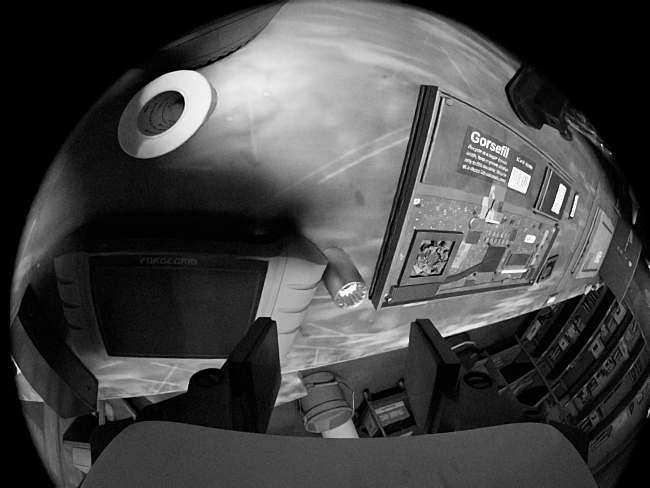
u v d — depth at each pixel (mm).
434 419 83
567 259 447
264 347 96
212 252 164
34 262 97
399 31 92
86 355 163
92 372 222
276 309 216
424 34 92
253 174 168
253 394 83
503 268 328
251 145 151
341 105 147
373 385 2288
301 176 183
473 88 143
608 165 241
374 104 151
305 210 205
